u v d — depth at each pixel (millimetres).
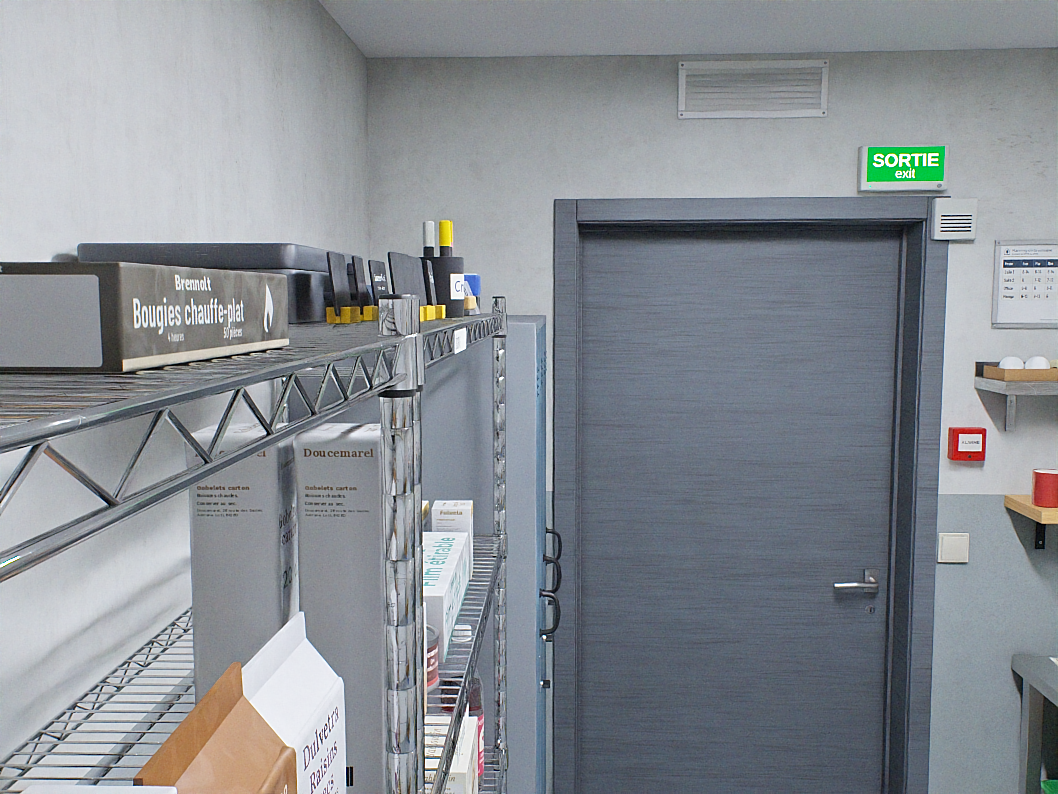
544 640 2520
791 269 2943
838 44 2644
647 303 2969
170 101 1415
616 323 2978
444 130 2784
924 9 2332
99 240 1202
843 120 2740
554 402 2836
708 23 2434
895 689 2986
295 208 2055
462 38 2568
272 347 536
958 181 2744
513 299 2823
